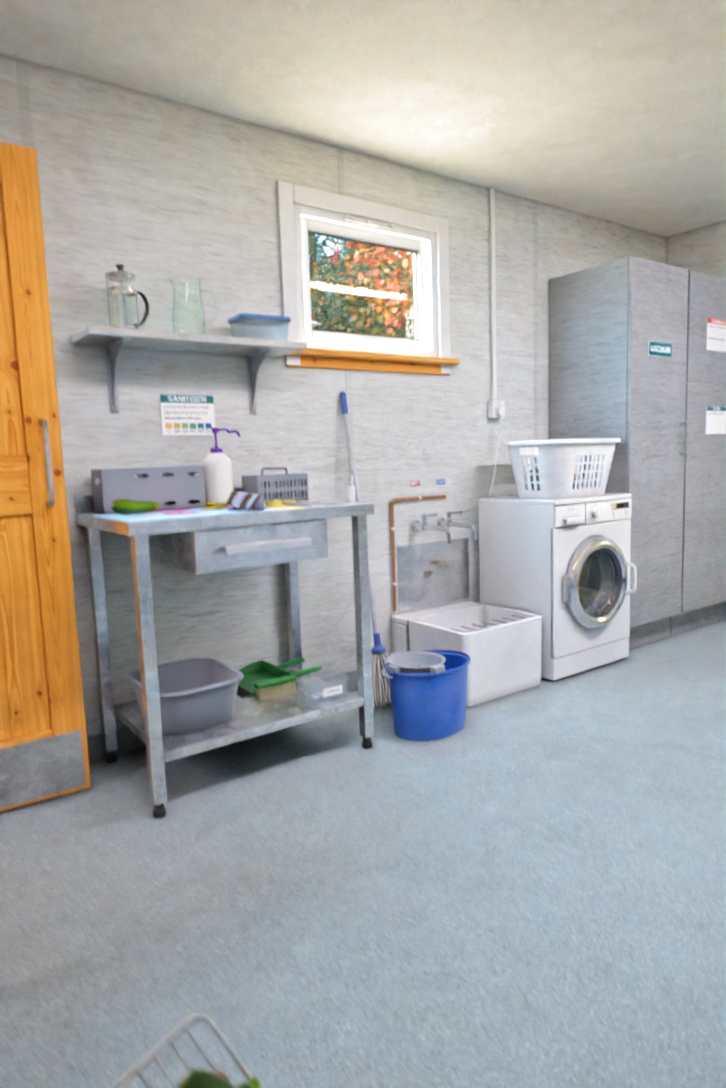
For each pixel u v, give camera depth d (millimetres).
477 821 2024
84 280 2382
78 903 1707
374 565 3203
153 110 2470
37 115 2259
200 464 2676
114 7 1984
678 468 3706
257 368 2718
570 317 3641
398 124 2739
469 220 3374
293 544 2244
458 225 3336
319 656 3066
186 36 2129
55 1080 1215
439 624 3280
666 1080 1175
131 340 2345
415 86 2463
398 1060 1231
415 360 3176
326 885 1745
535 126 2796
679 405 3664
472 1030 1290
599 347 3519
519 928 1563
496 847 1887
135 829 2045
